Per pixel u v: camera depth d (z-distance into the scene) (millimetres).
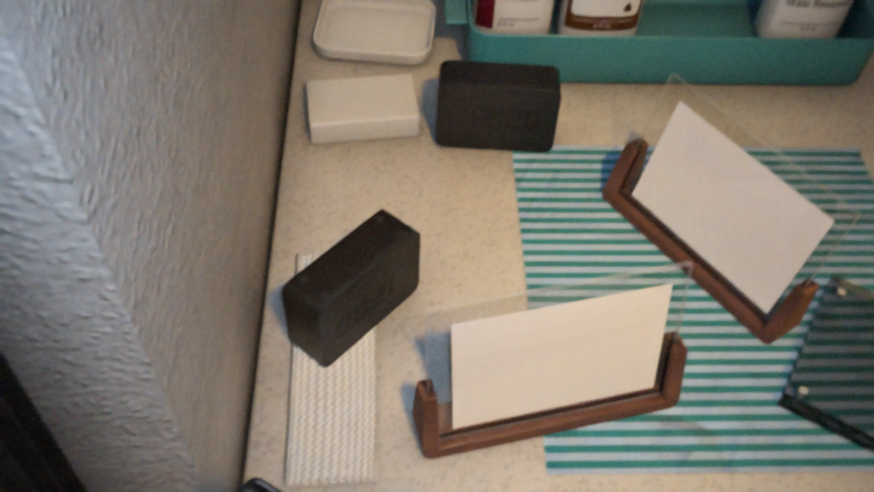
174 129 424
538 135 778
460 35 898
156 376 394
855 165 801
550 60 831
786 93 861
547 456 609
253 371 654
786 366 662
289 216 737
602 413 620
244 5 612
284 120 823
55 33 278
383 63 863
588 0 847
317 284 602
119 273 342
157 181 395
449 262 713
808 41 822
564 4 863
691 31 913
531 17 860
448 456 607
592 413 620
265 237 710
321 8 891
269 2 728
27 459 398
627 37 812
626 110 837
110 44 330
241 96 601
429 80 853
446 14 832
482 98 749
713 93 857
